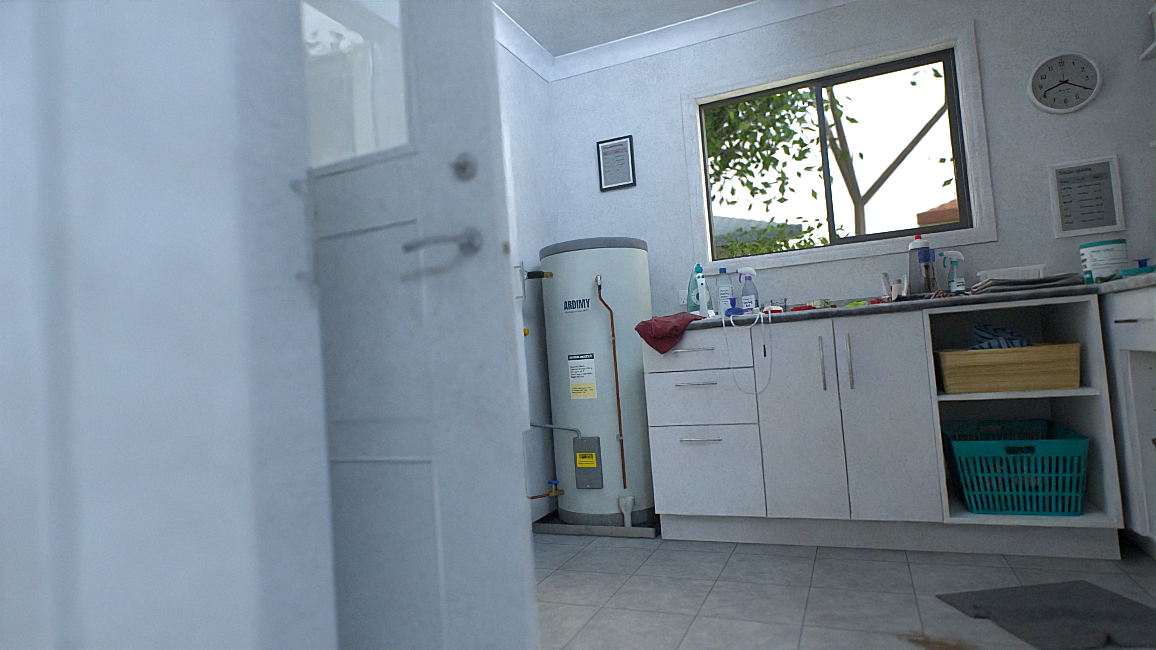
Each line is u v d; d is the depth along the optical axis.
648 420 2.687
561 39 3.350
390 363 1.273
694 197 3.293
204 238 0.445
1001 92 2.781
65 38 0.376
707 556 2.454
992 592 1.919
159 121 0.423
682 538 2.690
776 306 2.866
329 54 1.377
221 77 0.469
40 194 0.362
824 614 1.864
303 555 1.078
